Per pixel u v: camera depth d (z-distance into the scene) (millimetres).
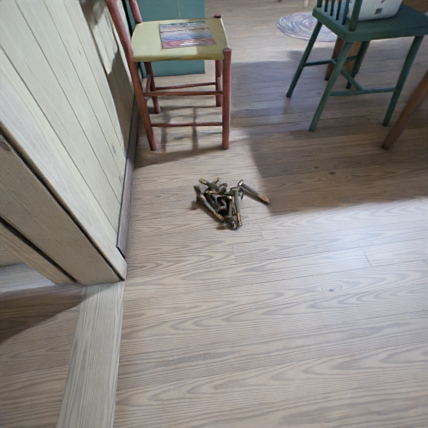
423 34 1058
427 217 1019
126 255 936
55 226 585
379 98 1570
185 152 1283
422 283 855
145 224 1019
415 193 1097
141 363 724
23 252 683
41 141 472
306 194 1102
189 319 796
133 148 1263
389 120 1367
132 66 965
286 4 2759
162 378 702
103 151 850
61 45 638
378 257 915
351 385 686
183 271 895
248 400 669
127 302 831
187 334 770
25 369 721
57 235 613
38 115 501
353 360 721
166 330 777
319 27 1272
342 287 851
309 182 1145
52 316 806
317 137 1343
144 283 870
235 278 876
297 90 1644
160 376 705
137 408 662
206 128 1404
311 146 1298
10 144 413
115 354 737
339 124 1412
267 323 785
